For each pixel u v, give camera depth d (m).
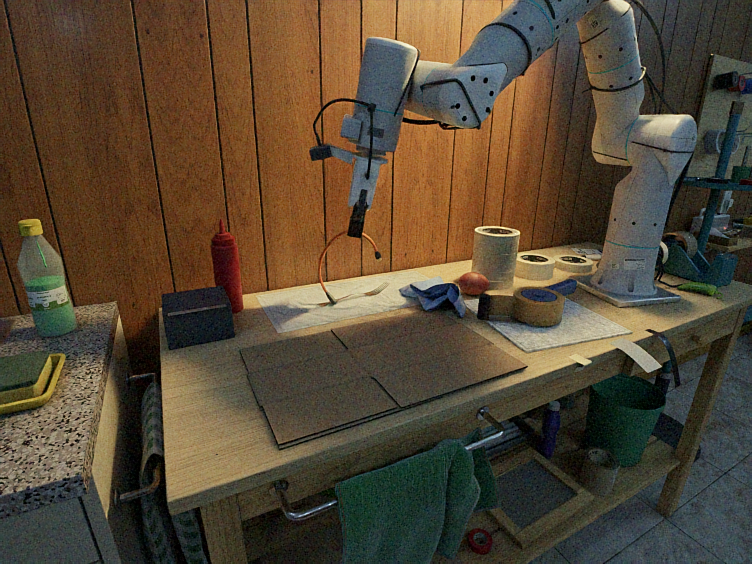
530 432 1.392
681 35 1.500
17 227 0.772
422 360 0.720
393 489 0.559
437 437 0.680
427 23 1.030
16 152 0.738
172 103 0.831
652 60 1.465
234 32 0.843
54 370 0.620
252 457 0.507
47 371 0.593
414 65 0.742
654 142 0.895
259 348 0.752
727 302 1.013
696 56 1.580
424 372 0.684
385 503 0.553
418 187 1.167
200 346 0.770
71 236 0.819
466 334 0.817
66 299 0.735
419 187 1.169
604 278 1.051
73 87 0.748
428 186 1.182
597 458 1.250
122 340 0.885
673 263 1.204
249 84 0.887
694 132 0.897
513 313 0.889
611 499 1.175
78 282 0.850
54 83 0.733
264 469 0.490
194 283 0.962
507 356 0.736
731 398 2.038
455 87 0.667
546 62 1.243
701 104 1.676
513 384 0.668
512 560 1.002
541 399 0.790
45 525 0.472
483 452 0.670
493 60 0.685
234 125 0.898
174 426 0.557
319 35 0.924
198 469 0.486
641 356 0.771
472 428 0.716
